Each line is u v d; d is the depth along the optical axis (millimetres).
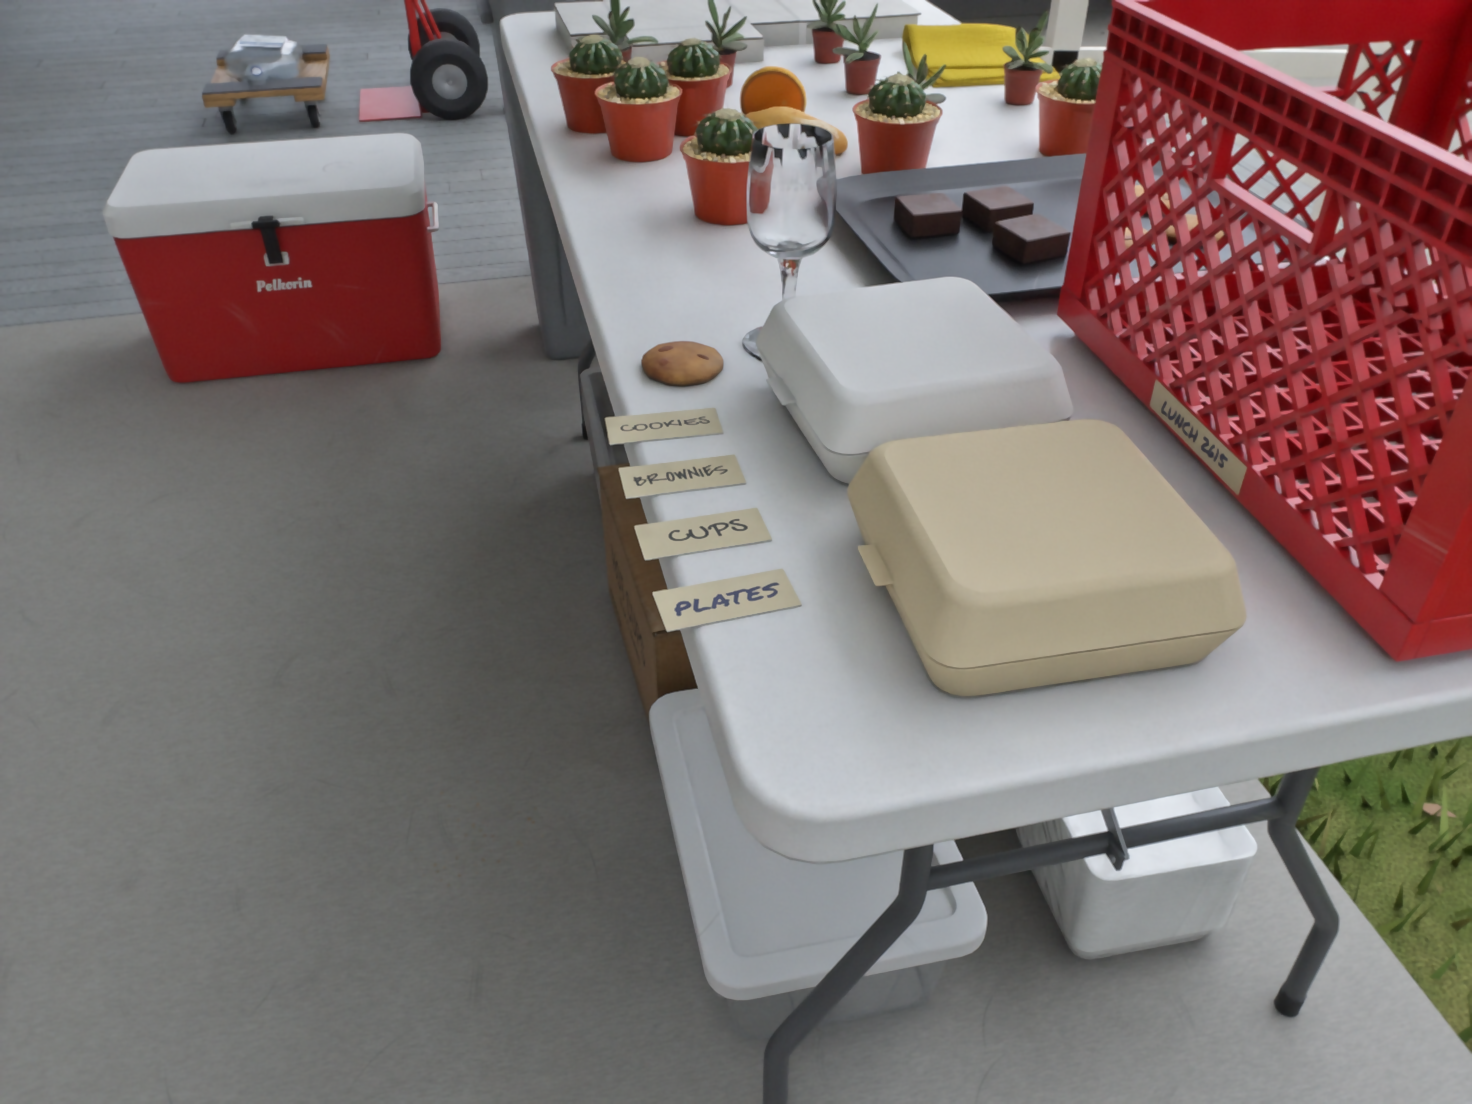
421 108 3934
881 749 666
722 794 1380
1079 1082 1281
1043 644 666
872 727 680
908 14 1886
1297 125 727
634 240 1244
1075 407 970
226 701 1744
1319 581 764
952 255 1200
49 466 2246
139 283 2348
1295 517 779
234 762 1648
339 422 2378
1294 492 791
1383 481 700
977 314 932
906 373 856
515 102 2228
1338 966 1396
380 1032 1326
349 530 2085
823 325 916
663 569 849
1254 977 1384
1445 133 1014
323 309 2463
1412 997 1364
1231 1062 1300
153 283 2351
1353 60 978
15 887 1480
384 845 1534
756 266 1192
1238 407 830
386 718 1717
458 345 2644
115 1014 1342
